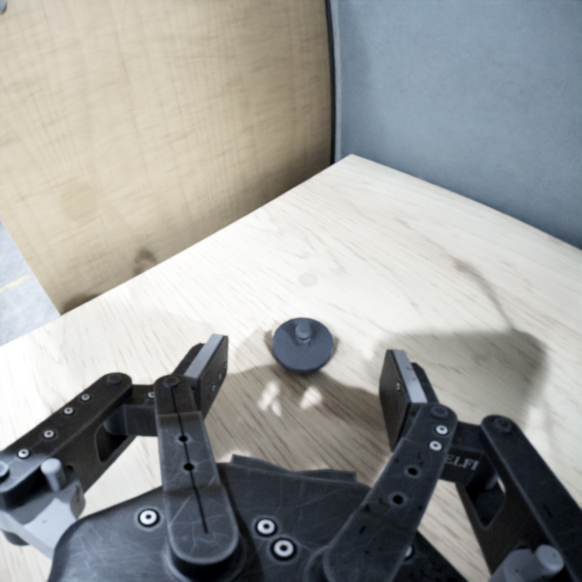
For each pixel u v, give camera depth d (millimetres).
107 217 219
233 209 276
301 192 257
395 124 243
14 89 158
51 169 187
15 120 165
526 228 158
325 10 242
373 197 230
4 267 1759
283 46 235
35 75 161
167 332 173
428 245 176
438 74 190
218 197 262
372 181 248
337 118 304
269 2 213
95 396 90
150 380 150
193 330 171
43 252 204
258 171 274
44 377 160
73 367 164
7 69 152
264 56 230
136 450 120
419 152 233
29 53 154
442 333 127
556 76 115
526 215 164
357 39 237
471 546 54
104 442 92
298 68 252
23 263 1755
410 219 200
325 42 256
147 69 191
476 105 173
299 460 103
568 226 135
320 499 51
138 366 158
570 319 99
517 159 159
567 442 62
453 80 181
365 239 196
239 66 223
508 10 124
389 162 265
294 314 164
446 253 166
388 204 219
